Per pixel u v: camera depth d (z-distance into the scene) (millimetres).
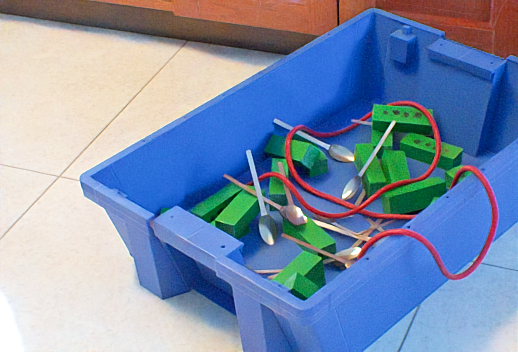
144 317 1407
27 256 1526
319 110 1715
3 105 1867
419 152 1618
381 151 1631
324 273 1400
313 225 1481
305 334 1241
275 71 1607
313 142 1641
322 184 1598
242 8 1844
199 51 1973
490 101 1594
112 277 1476
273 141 1641
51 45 2032
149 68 1935
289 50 1928
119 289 1455
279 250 1482
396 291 1328
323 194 1566
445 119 1648
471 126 1619
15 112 1845
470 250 1437
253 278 1224
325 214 1518
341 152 1647
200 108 1527
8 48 2034
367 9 1734
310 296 1314
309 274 1370
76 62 1972
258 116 1614
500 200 1441
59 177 1680
